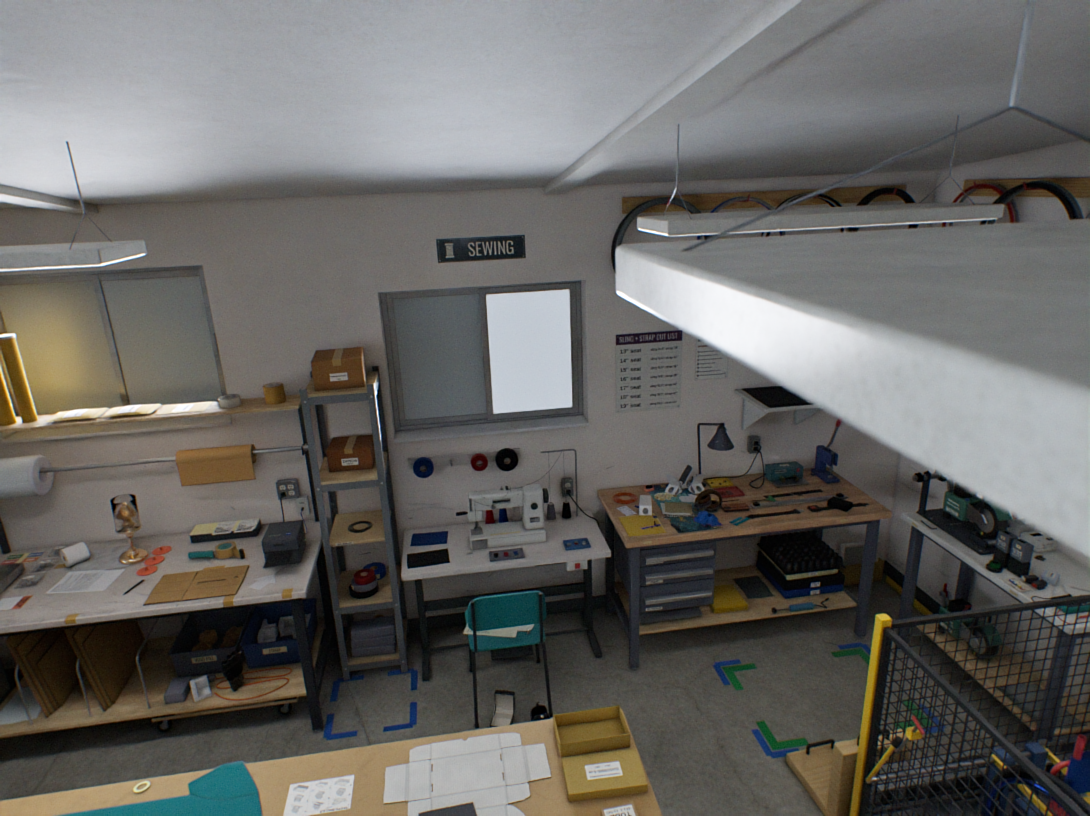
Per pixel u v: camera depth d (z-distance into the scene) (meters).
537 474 4.417
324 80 1.609
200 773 2.472
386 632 4.192
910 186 4.216
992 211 2.432
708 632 4.496
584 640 4.466
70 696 3.817
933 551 4.543
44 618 3.357
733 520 4.020
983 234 0.595
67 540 4.079
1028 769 1.930
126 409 3.752
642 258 0.564
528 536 4.132
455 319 4.213
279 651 3.961
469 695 4.026
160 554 3.905
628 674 4.145
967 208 2.414
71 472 3.963
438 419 4.381
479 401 4.395
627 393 4.339
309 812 2.298
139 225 3.629
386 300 4.107
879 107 2.272
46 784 3.537
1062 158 3.393
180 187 3.134
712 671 4.142
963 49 1.663
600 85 1.792
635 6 1.261
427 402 4.344
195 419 4.048
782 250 0.537
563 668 4.218
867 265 0.435
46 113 1.763
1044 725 3.220
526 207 3.904
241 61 1.442
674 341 4.282
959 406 0.230
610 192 3.950
